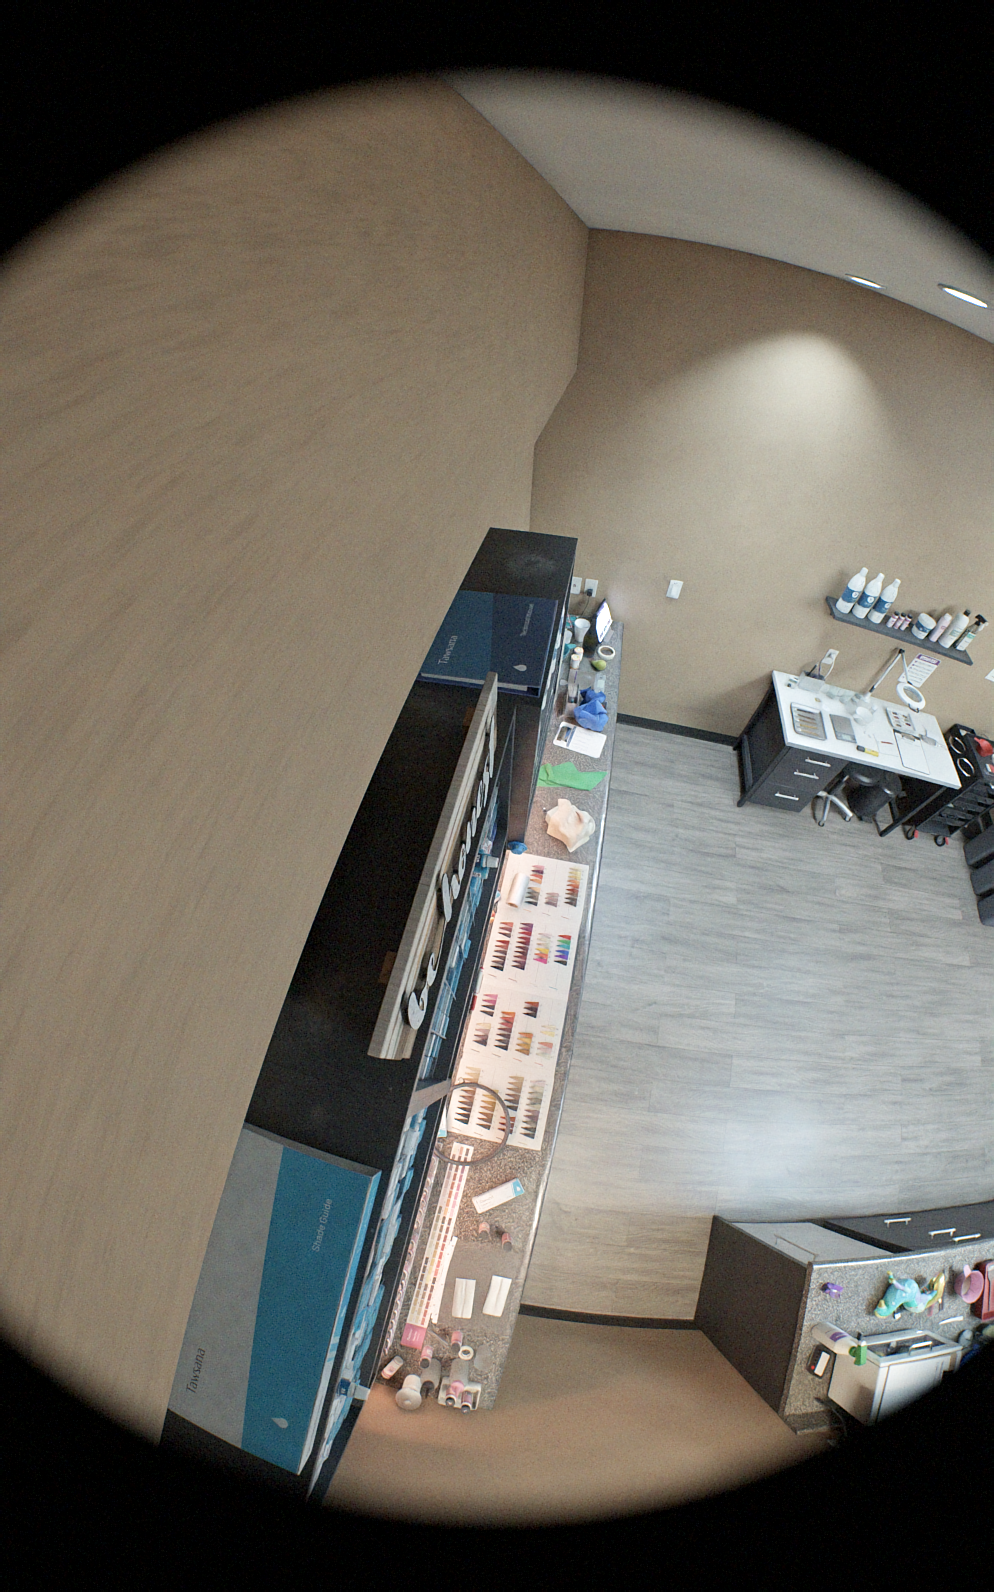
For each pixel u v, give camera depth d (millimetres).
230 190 109
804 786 2801
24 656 122
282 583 267
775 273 1100
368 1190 509
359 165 164
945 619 1964
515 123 271
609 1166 2016
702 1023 2398
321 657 338
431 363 372
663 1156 2030
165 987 223
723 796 3194
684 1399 948
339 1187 511
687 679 3026
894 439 1457
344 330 233
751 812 3125
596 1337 1397
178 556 182
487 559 1341
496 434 671
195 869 241
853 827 3059
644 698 3270
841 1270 1051
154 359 127
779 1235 1553
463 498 589
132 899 195
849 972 2505
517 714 1054
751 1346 1117
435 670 1041
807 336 1259
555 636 1148
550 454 2013
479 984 1403
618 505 2162
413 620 516
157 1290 194
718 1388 996
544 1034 1578
